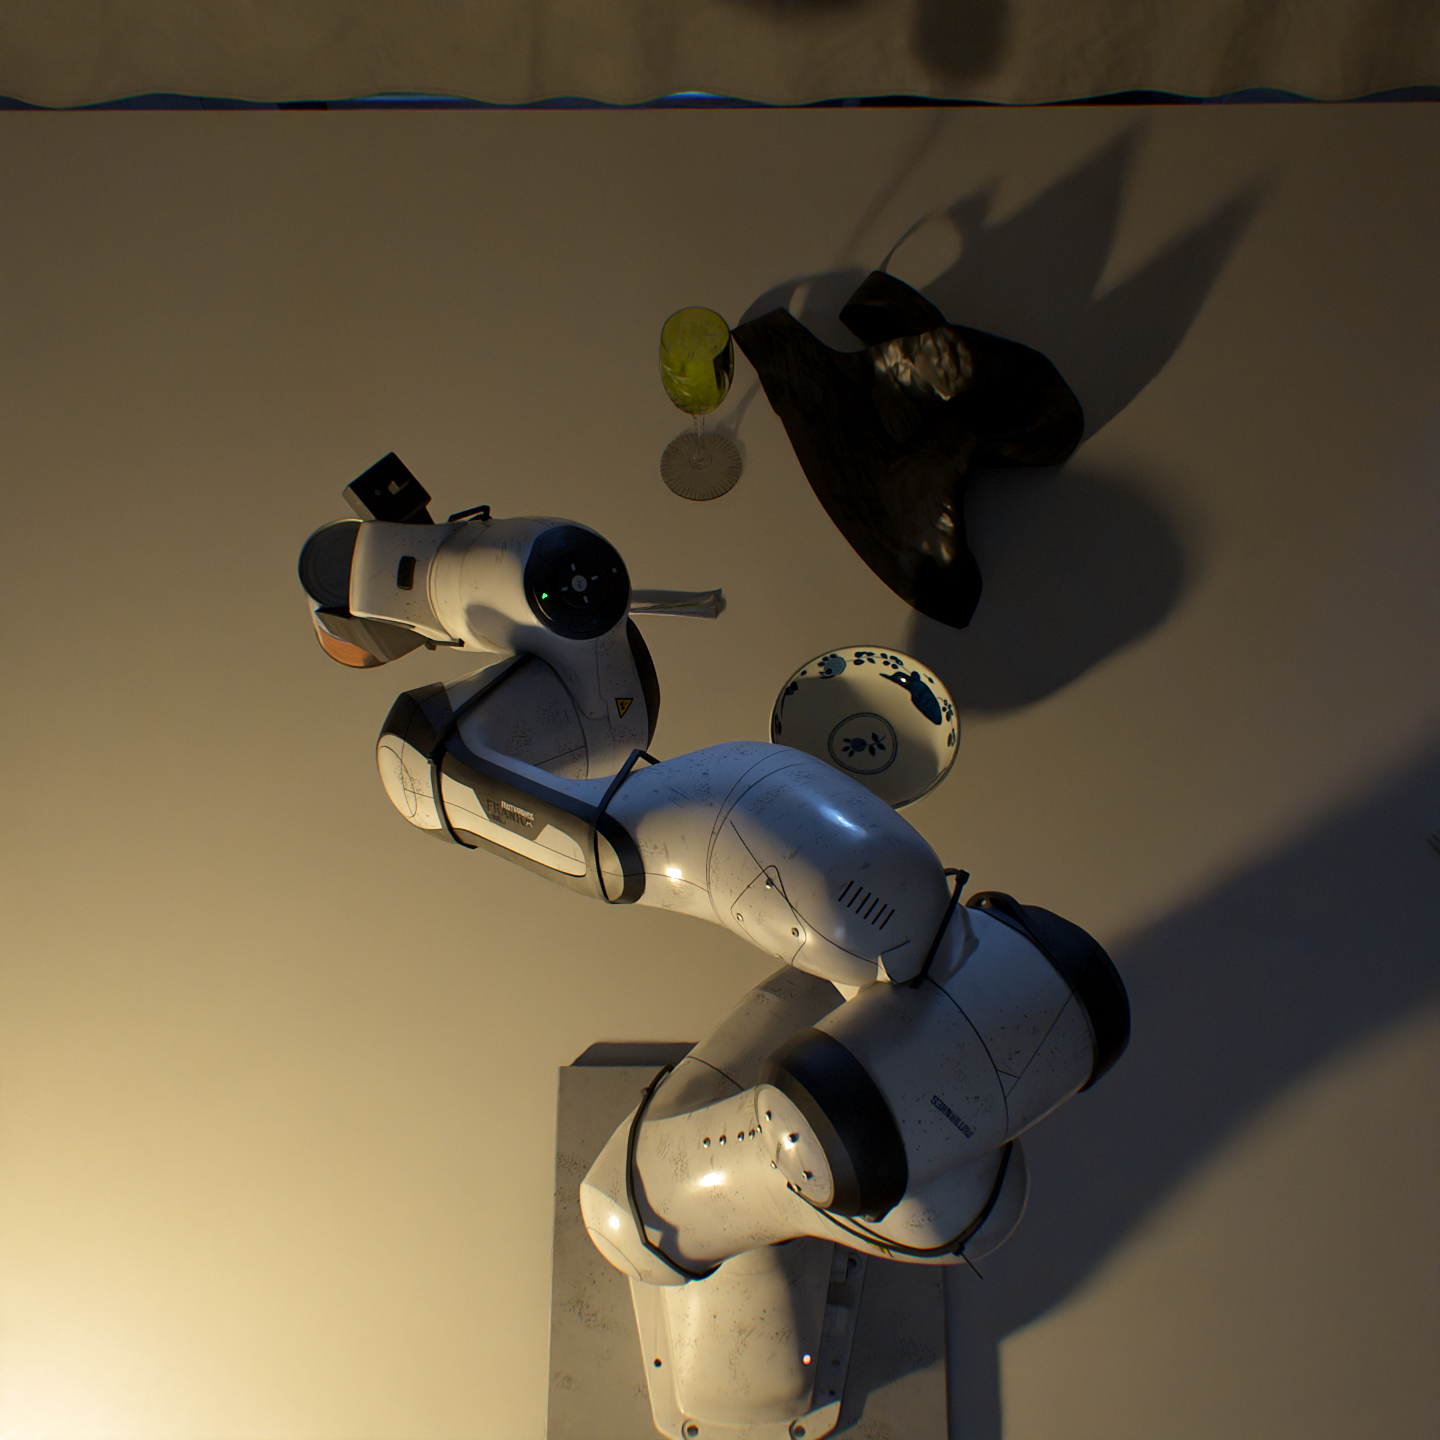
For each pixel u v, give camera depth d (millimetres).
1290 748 2241
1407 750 2239
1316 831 2207
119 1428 2004
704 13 2468
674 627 2304
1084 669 2279
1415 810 2214
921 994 1403
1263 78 2545
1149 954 2160
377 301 2465
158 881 2205
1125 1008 1436
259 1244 2066
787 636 2298
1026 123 2544
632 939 2174
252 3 2447
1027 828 2213
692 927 2178
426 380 2424
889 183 2515
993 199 2504
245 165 2538
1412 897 2179
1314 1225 2058
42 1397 2016
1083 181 2512
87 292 2475
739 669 2285
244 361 2437
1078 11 2442
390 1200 2079
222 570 2338
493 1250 2060
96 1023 2150
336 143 2548
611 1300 2023
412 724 1627
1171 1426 1991
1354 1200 2066
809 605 2312
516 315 2455
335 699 2279
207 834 2224
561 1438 1977
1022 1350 2018
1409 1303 2029
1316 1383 2003
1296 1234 2055
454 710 1631
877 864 1402
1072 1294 2037
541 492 2369
